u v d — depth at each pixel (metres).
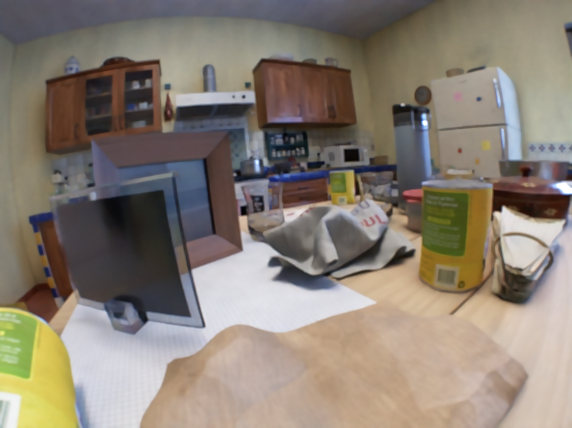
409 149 0.461
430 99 2.447
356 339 0.142
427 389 0.086
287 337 0.167
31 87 1.514
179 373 0.123
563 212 0.236
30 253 1.733
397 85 2.863
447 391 0.080
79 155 1.922
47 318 1.310
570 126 1.050
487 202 0.168
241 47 2.492
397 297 0.203
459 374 0.086
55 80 1.444
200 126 2.441
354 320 0.165
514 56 1.340
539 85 1.215
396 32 2.569
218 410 0.093
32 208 1.721
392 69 2.855
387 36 2.730
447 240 0.188
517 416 0.056
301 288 0.247
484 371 0.081
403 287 0.218
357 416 0.090
